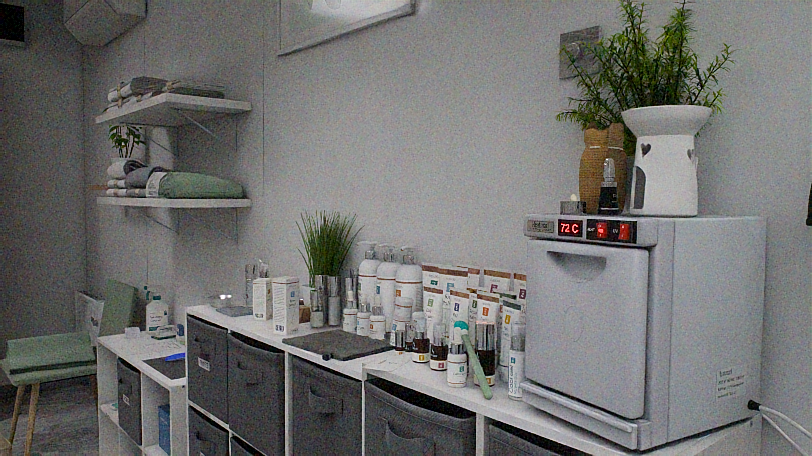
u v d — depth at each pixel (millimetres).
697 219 785
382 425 1110
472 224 1369
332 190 1783
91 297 3606
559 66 1174
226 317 1754
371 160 1639
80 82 3879
